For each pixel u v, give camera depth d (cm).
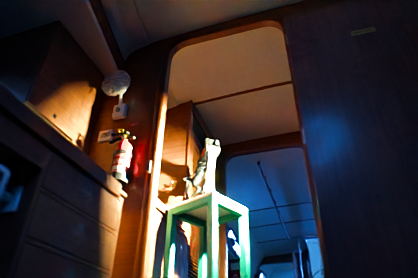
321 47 171.1
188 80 264.5
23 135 99.5
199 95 280.5
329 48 169.1
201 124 301.2
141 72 216.6
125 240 154.1
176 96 279.6
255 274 683.8
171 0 203.9
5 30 190.5
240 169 396.7
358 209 122.9
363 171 130.0
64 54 182.1
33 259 95.6
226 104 292.7
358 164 132.1
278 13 207.6
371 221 119.3
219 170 334.9
